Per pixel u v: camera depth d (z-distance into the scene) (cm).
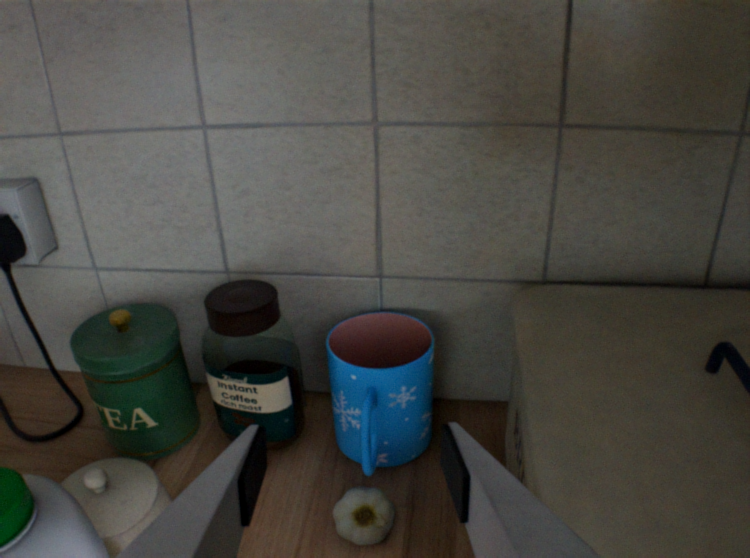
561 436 32.6
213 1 44.2
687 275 50.5
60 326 63.5
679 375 37.1
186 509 10.5
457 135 47.2
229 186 52.2
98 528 37.8
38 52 47.9
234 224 54.0
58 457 53.8
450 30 43.2
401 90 46.0
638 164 46.2
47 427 57.9
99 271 58.9
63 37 46.9
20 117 51.2
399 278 54.8
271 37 45.1
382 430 50.2
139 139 50.9
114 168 52.7
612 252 50.4
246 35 45.3
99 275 59.1
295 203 52.2
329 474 51.9
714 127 43.8
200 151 50.8
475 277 53.5
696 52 41.2
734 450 30.5
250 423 52.0
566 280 52.4
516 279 53.0
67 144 52.0
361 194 50.9
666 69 42.2
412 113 46.8
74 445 55.4
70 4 45.4
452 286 54.2
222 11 44.5
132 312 54.7
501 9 41.9
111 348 49.0
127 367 48.2
